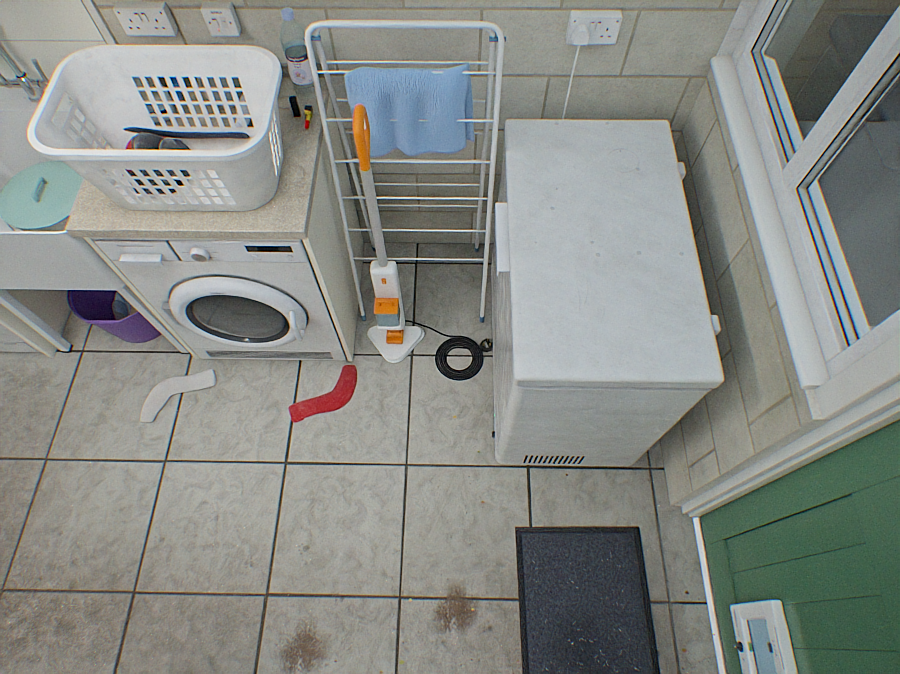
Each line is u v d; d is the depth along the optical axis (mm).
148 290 1921
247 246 1685
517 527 2097
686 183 2016
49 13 1704
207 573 2039
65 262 1793
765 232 1492
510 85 1905
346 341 2264
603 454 2022
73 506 2148
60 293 2459
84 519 2127
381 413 2303
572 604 1978
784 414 1399
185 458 2227
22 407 2326
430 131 1729
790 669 1508
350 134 2103
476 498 2151
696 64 1824
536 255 1614
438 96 1612
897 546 1165
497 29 1478
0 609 1989
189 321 2021
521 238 1641
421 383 2361
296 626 1962
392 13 1692
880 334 1149
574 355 1474
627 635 1934
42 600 2004
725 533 1901
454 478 2185
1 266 1822
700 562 2044
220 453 2235
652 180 1734
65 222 1764
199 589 2015
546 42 1766
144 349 2439
